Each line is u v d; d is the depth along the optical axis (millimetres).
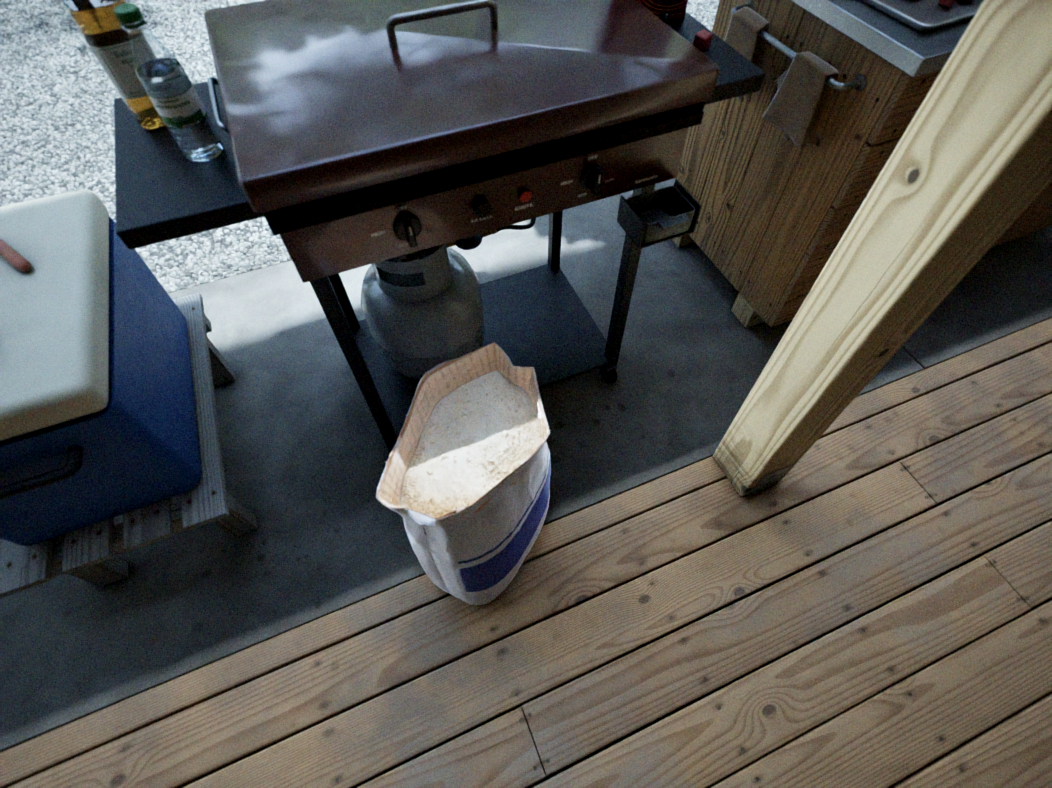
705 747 1192
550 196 983
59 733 1217
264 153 760
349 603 1361
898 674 1269
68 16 3147
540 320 1719
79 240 1098
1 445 927
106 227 1195
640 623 1331
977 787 1154
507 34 953
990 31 638
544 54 912
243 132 789
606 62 895
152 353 1205
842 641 1308
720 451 1523
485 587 1223
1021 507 1491
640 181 1041
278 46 934
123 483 1119
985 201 716
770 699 1242
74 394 905
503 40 941
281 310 1902
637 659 1288
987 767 1173
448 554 1041
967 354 1778
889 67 1116
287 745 1199
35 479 968
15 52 2914
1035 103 621
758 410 1294
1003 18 623
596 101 838
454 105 826
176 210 846
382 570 1405
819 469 1556
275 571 1406
